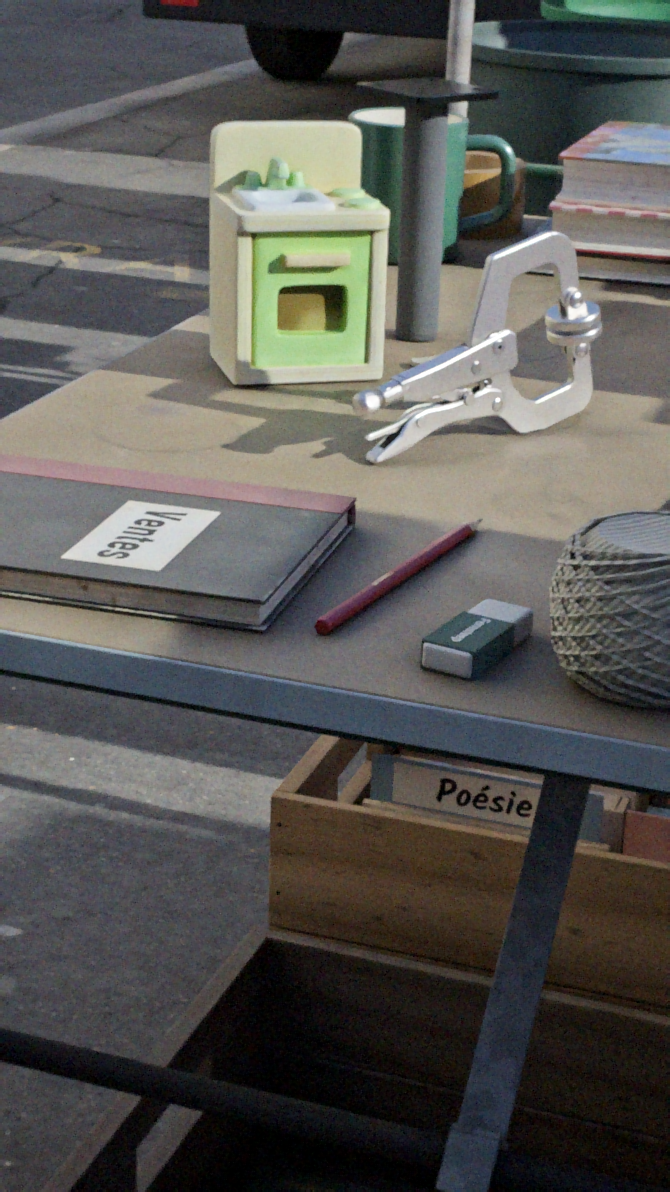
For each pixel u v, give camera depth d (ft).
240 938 6.467
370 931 4.399
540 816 3.164
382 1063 4.316
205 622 2.641
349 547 2.930
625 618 2.387
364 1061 4.330
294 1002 4.341
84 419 3.467
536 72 7.865
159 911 6.605
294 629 2.642
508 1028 3.036
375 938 4.401
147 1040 5.932
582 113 7.853
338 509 2.938
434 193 3.904
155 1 21.703
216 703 2.538
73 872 6.822
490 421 3.529
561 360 3.917
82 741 7.743
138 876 6.810
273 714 2.515
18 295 14.243
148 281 14.754
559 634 2.465
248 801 7.332
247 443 3.370
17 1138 5.490
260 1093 3.066
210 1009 4.047
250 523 2.874
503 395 3.388
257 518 2.894
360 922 4.400
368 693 2.469
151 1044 5.914
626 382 3.786
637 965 4.215
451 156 4.567
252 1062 4.339
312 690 2.485
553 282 4.528
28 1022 5.998
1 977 6.217
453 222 4.643
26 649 2.608
